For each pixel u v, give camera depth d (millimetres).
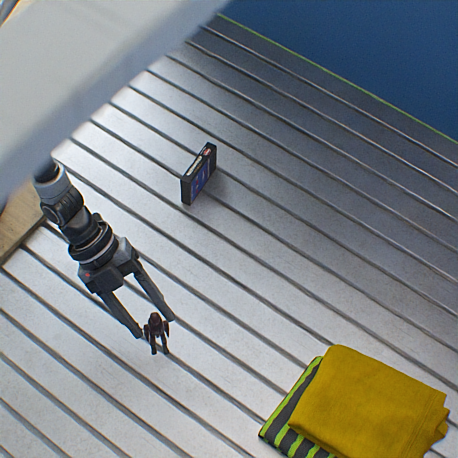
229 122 1460
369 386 1148
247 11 1570
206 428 1147
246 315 1239
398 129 1460
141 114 1468
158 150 1420
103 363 1189
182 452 1125
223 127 1453
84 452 1109
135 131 1445
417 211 1356
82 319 1229
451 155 1428
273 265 1291
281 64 1548
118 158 1409
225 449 1117
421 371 1188
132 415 1156
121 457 1108
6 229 1301
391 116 1478
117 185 1375
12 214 1318
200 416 1145
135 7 206
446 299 1259
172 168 1398
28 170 190
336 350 1182
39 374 1175
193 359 1196
